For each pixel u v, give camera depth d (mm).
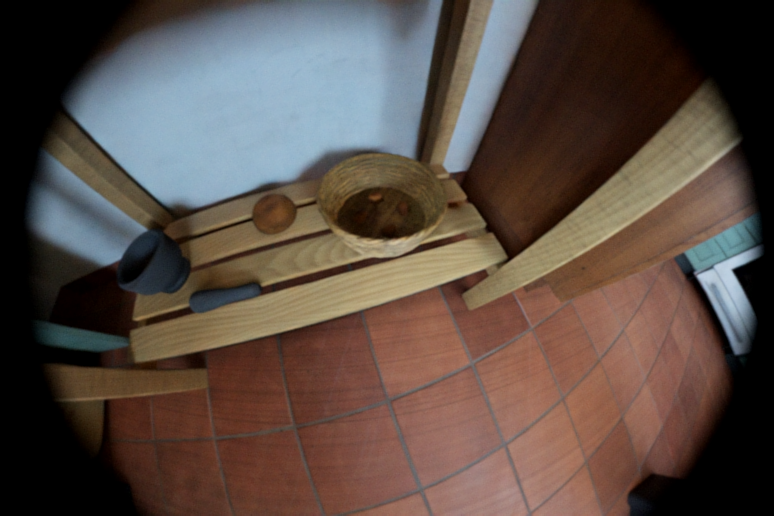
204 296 254
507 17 242
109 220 279
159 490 174
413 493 288
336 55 267
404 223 397
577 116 271
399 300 526
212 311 275
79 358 257
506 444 346
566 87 263
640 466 242
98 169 164
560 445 329
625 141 206
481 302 451
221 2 125
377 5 206
